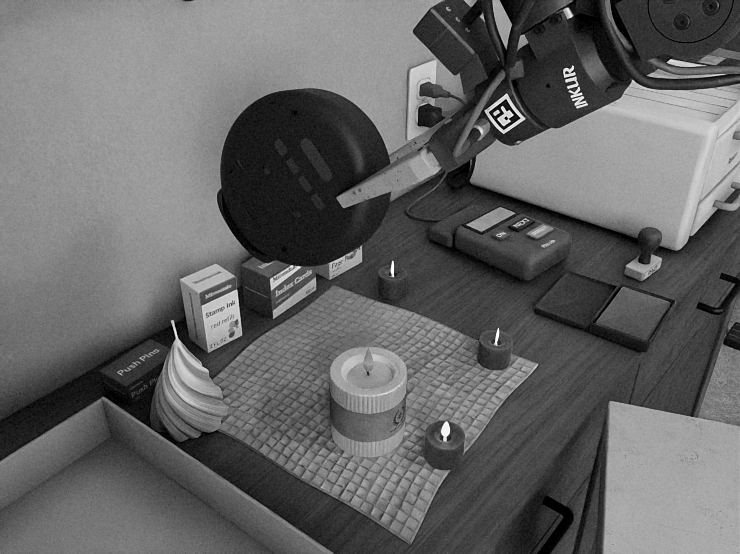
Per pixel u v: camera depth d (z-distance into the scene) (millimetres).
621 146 1025
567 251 1016
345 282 982
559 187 1117
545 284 979
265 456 714
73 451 697
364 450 709
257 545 624
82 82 701
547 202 1142
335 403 697
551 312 919
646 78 415
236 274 965
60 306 770
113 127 745
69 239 750
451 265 1019
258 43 856
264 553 617
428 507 663
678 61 1206
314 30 920
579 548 829
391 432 705
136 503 661
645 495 653
